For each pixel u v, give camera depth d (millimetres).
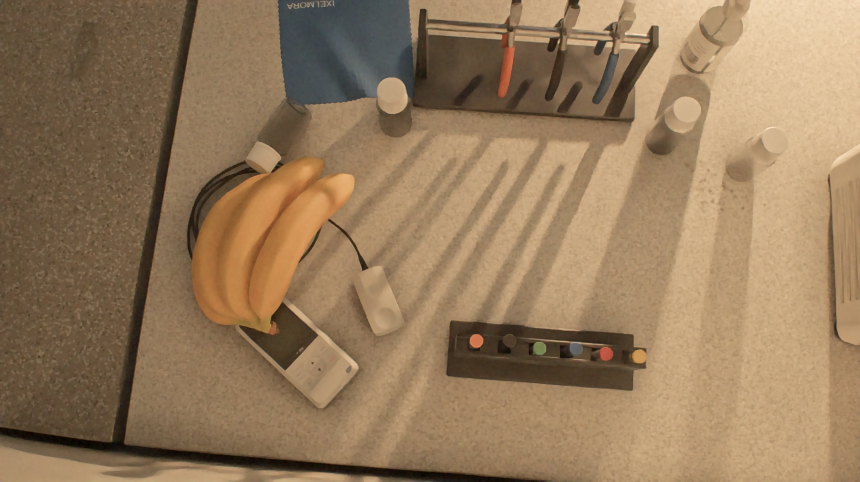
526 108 738
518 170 732
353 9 773
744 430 672
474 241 715
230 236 609
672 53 761
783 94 750
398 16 771
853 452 665
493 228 718
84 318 698
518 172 731
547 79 746
